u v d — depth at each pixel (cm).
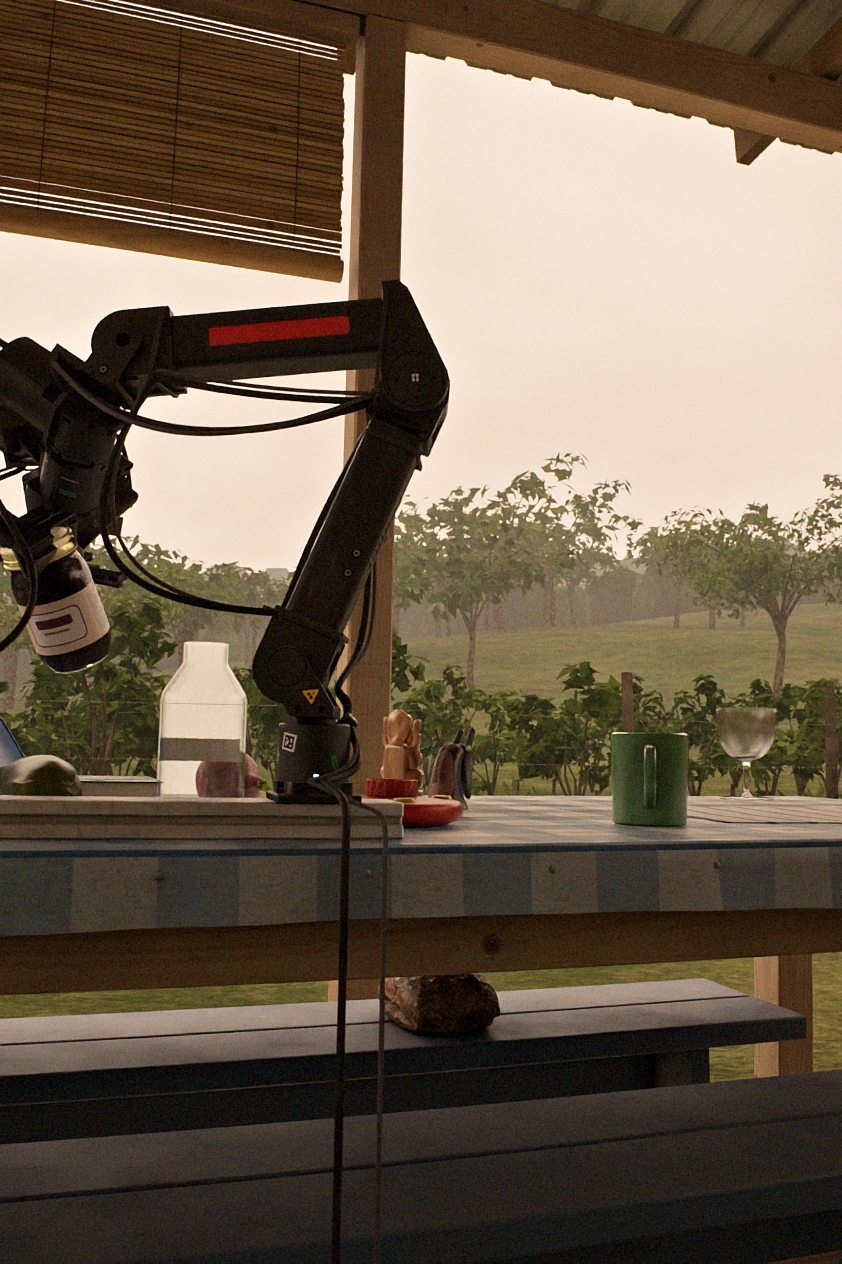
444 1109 111.4
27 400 89.1
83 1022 142.3
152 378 88.2
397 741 141.1
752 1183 93.1
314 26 215.0
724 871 92.1
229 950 85.0
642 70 238.6
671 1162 97.7
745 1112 111.7
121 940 82.4
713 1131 105.9
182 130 205.0
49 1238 79.7
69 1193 88.2
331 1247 80.9
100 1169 93.2
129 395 92.3
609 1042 143.1
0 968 79.4
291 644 86.6
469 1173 94.5
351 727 90.1
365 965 88.4
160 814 82.1
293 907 79.7
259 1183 91.3
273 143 210.8
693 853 91.5
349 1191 90.1
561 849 87.7
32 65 197.9
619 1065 156.6
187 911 77.3
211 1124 136.9
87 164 198.9
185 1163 95.2
